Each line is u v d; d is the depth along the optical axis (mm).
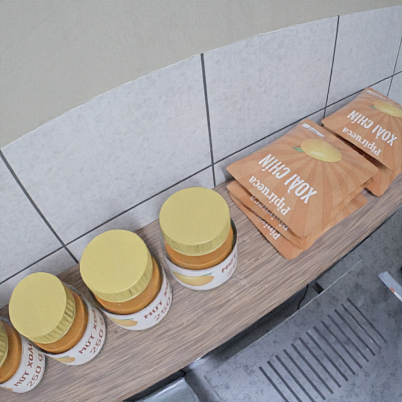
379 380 552
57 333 248
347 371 576
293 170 352
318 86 427
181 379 708
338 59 411
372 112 408
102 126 287
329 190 335
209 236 287
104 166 319
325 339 624
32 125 244
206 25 276
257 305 343
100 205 349
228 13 279
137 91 284
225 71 325
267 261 374
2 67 196
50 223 322
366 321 636
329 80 432
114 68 257
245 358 618
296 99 420
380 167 392
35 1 178
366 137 388
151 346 322
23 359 259
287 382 579
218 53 304
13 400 277
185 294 356
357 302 666
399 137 378
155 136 332
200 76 312
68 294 270
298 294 1073
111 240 291
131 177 350
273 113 413
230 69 326
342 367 583
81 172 306
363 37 408
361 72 464
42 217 310
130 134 312
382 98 436
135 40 250
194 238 287
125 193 360
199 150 383
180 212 304
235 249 328
